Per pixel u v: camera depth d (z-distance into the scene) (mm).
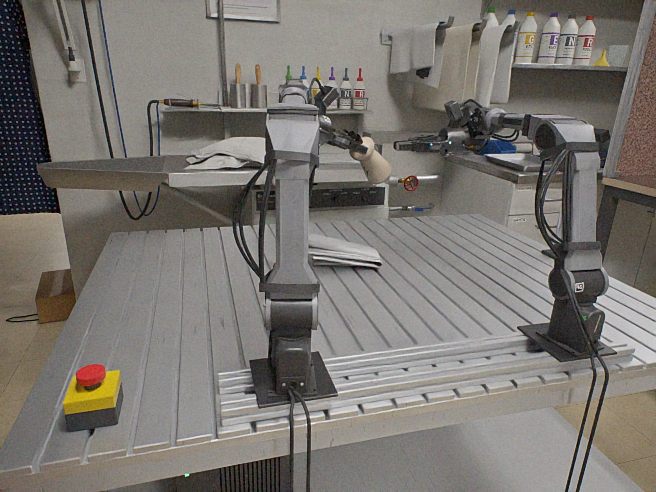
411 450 1384
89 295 1130
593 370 835
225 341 952
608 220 2144
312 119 726
